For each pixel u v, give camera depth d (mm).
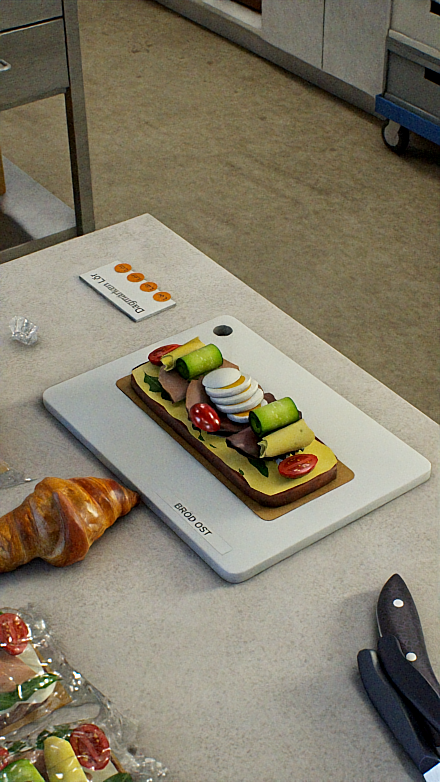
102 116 3821
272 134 3712
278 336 1283
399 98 3463
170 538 1053
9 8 2468
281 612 987
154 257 1406
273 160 3582
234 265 3141
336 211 3348
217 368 1178
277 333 1287
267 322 1303
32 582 1015
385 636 936
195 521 1051
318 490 1079
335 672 939
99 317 1314
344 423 1152
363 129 3731
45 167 3565
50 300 1340
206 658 951
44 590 1008
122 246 1426
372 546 1043
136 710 914
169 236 1442
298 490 1063
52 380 1229
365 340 2880
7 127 3769
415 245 3206
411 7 3300
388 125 3579
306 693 924
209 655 953
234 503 1069
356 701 918
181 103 3887
